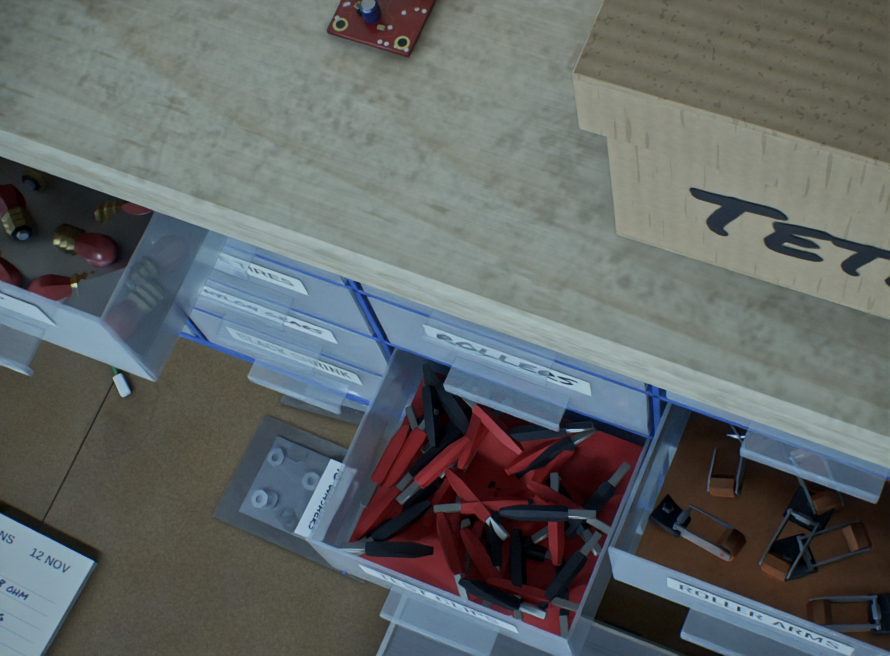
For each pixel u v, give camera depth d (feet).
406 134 1.378
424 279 1.333
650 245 1.315
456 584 2.262
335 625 3.317
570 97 1.370
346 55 1.412
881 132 1.014
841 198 1.072
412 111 1.385
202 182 1.388
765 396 1.261
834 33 1.041
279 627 3.330
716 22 1.055
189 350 3.567
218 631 3.344
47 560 3.421
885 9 1.042
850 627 1.996
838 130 1.018
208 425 3.502
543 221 1.335
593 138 1.355
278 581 3.364
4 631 3.380
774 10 1.052
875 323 1.269
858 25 1.041
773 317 1.281
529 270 1.321
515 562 2.249
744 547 2.058
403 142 1.376
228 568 3.387
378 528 2.298
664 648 3.009
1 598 3.405
